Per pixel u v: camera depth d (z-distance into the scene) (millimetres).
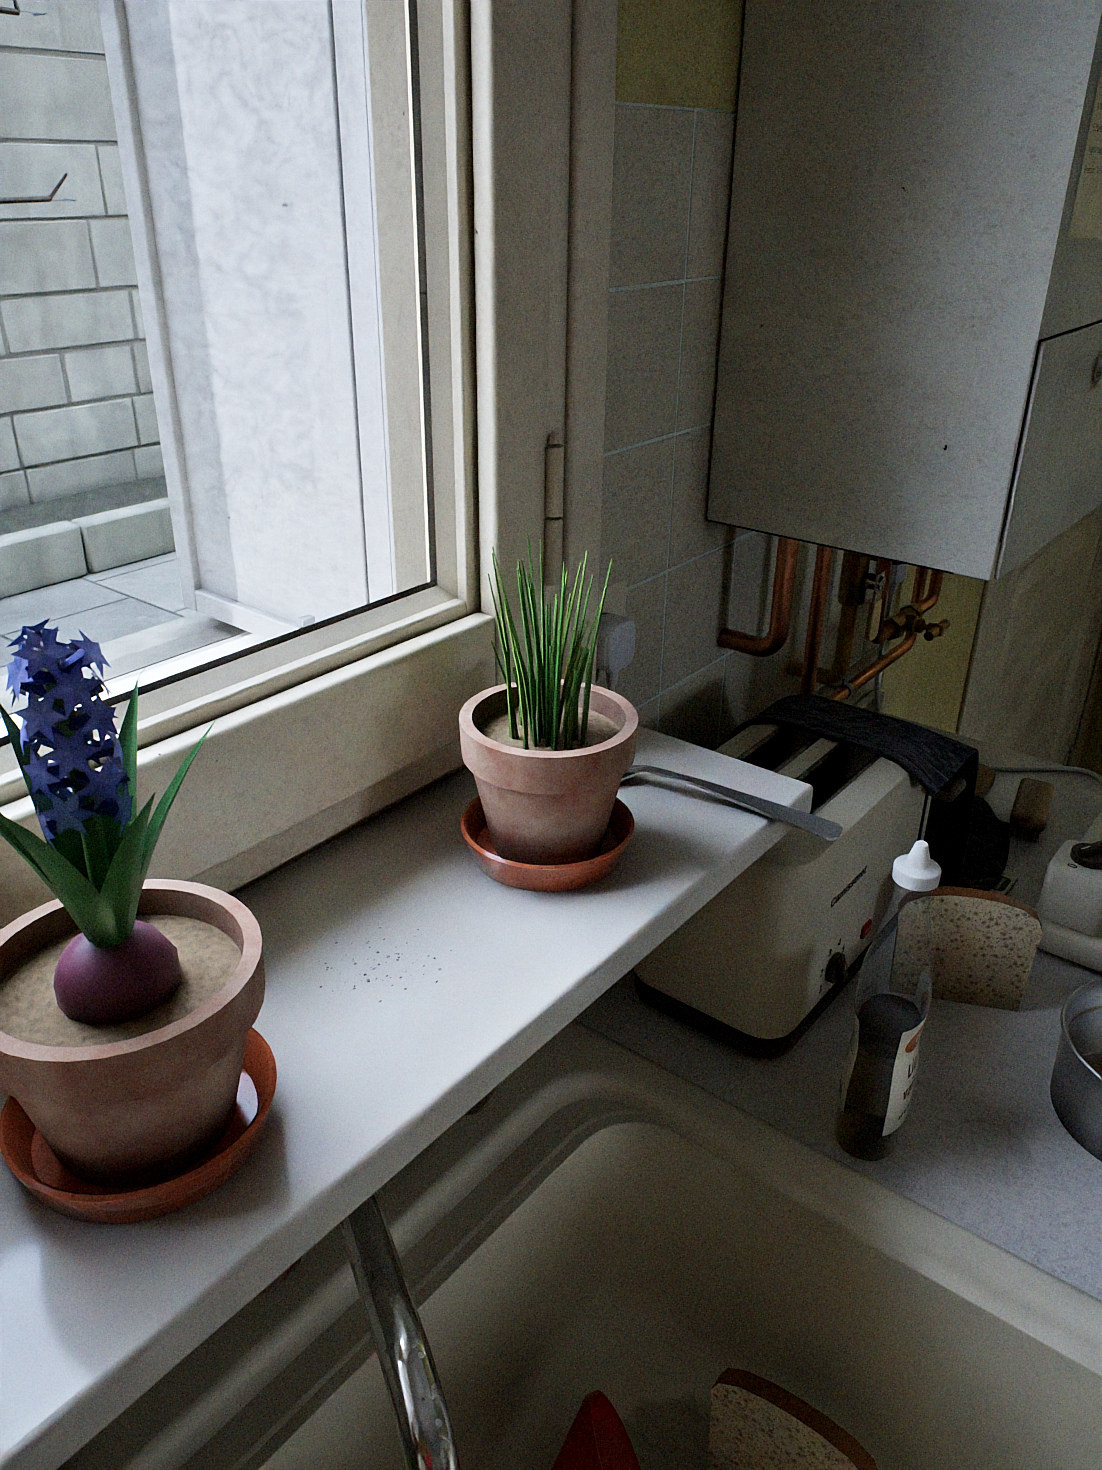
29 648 371
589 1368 819
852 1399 761
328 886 647
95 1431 388
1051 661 2191
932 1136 793
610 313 765
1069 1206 741
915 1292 703
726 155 819
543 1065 830
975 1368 691
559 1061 834
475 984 572
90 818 413
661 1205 821
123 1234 437
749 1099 821
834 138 774
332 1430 628
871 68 744
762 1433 710
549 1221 771
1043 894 964
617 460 821
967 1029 892
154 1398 603
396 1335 465
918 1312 706
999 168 718
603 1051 844
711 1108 794
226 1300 424
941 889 889
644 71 720
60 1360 391
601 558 841
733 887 796
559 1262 796
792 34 767
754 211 826
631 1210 830
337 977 575
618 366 789
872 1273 719
